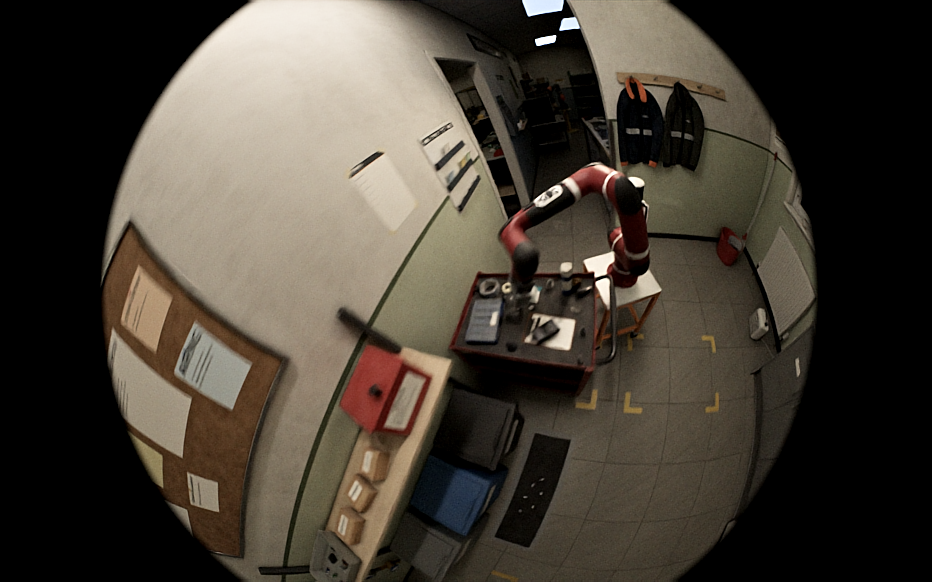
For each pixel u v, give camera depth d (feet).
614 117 3.099
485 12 2.898
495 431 2.843
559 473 3.205
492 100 5.437
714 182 2.373
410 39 1.978
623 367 3.938
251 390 1.052
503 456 2.923
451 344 3.460
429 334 3.191
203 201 0.651
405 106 2.344
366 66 1.567
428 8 1.955
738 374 1.677
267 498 0.802
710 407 1.954
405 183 2.589
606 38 1.354
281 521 0.775
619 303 3.012
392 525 2.168
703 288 3.443
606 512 2.061
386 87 1.961
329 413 1.731
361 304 2.155
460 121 3.685
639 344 3.996
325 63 1.099
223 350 0.880
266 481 0.892
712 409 1.884
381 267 2.375
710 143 1.687
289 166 1.274
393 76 1.995
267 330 1.273
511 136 7.002
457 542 1.774
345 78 1.412
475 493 2.287
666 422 2.581
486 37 5.340
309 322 1.634
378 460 1.551
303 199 1.476
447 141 3.306
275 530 0.633
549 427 4.019
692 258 4.053
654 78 1.520
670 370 3.169
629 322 4.446
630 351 4.045
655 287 2.759
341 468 1.709
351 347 2.039
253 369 1.102
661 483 1.766
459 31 3.307
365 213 2.114
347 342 1.998
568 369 3.280
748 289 2.158
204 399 0.636
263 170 1.067
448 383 3.682
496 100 5.722
